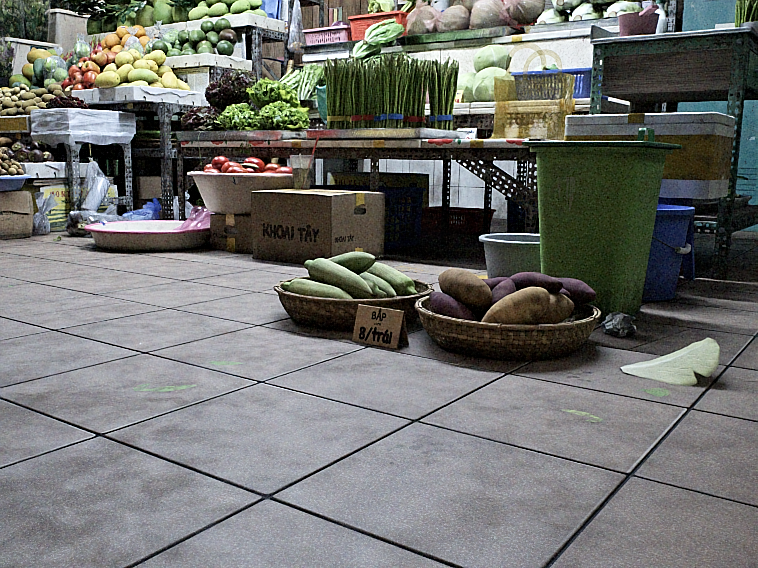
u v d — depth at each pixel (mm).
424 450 935
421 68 2881
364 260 1665
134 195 3976
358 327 1491
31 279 2187
